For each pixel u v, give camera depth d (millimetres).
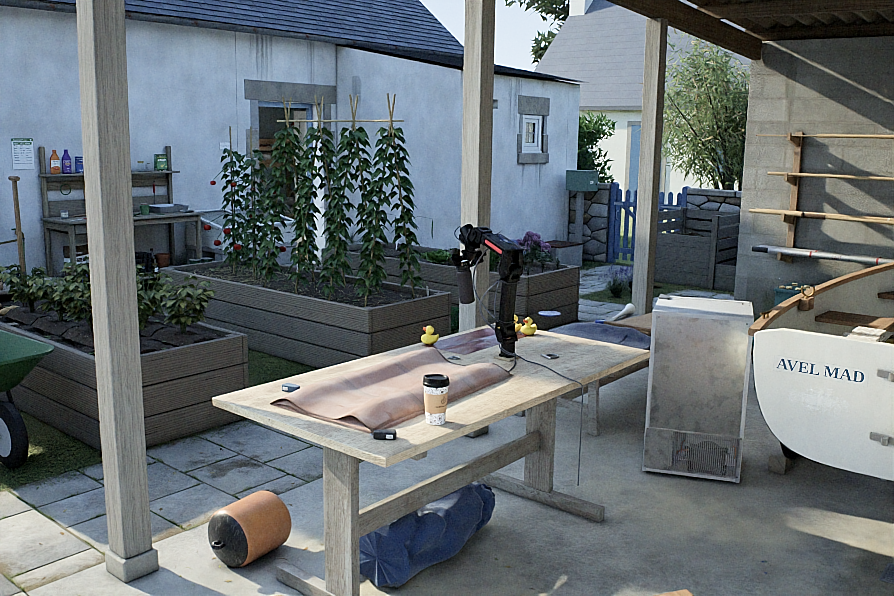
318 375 3233
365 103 10683
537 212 11282
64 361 4529
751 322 3969
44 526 3542
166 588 3084
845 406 3167
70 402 4549
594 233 11667
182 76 9202
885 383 3065
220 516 3213
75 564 3234
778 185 7632
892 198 7027
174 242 9336
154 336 4893
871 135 6922
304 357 6175
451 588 3137
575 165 11887
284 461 4343
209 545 3425
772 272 7774
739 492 4041
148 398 4450
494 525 3664
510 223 10826
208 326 5108
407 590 3118
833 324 4656
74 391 4499
